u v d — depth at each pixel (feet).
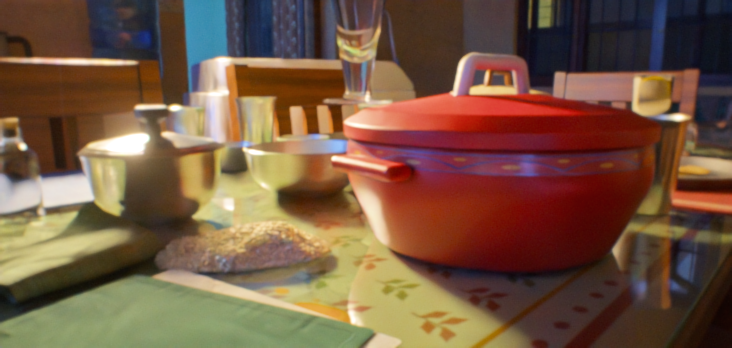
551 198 1.009
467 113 1.064
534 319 0.951
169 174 1.449
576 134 0.982
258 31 20.795
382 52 11.376
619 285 1.110
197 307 0.932
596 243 1.121
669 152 1.578
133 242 1.177
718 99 9.406
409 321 0.948
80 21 6.838
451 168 1.038
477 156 1.017
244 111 3.032
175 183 1.467
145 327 0.854
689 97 4.797
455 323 0.938
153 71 3.034
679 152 1.593
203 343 0.799
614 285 1.111
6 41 5.649
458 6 13.311
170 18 7.753
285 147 2.260
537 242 1.067
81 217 1.285
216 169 1.605
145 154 1.409
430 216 1.098
